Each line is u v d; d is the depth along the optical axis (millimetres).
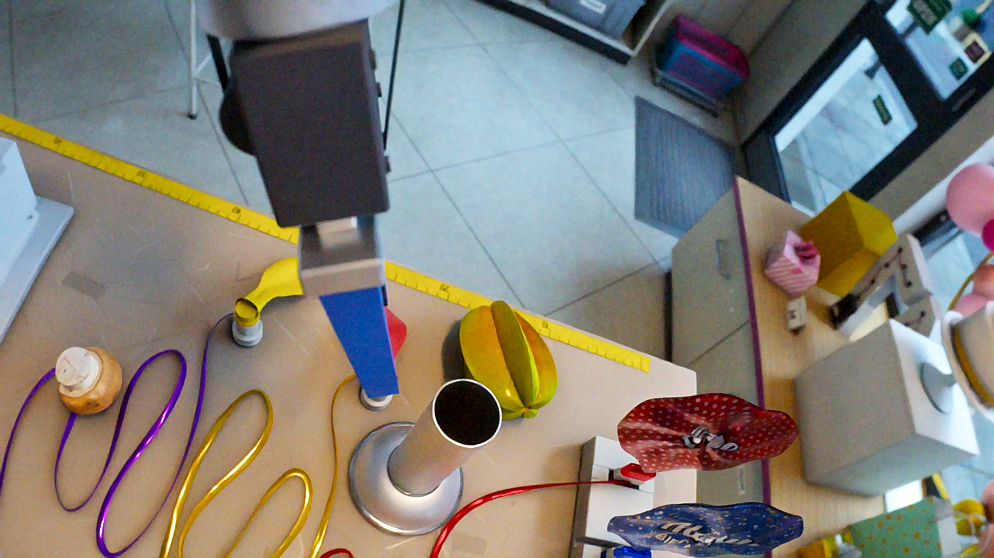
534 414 446
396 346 447
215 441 374
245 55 132
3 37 1485
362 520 385
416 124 1947
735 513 289
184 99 1639
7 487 295
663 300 1925
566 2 2513
